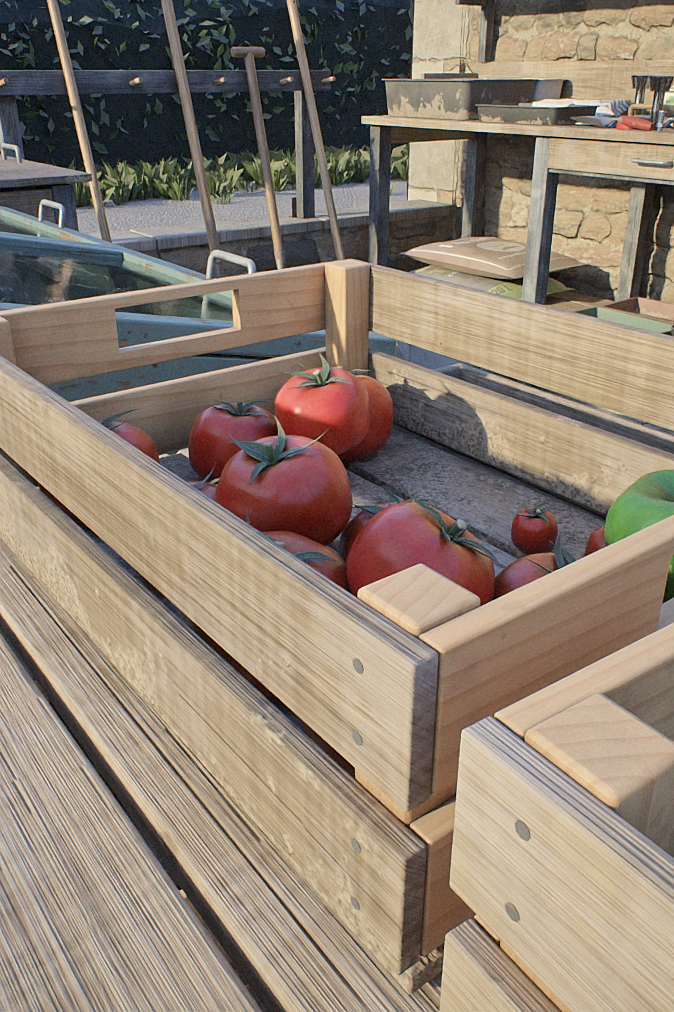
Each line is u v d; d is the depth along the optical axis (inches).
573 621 9.58
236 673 12.01
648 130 99.23
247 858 12.37
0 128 110.62
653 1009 6.17
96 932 11.30
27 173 80.65
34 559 17.76
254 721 11.24
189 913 11.57
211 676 11.99
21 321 20.18
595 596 9.68
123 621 14.33
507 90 123.20
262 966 10.90
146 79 117.11
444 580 9.28
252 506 15.82
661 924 5.89
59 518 16.20
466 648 8.50
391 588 9.13
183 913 11.56
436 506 21.33
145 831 13.51
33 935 11.27
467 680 8.71
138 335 28.90
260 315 24.10
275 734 10.91
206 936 11.26
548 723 7.24
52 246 49.01
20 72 107.81
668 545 10.31
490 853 7.38
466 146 152.02
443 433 24.11
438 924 10.10
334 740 9.66
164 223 265.92
